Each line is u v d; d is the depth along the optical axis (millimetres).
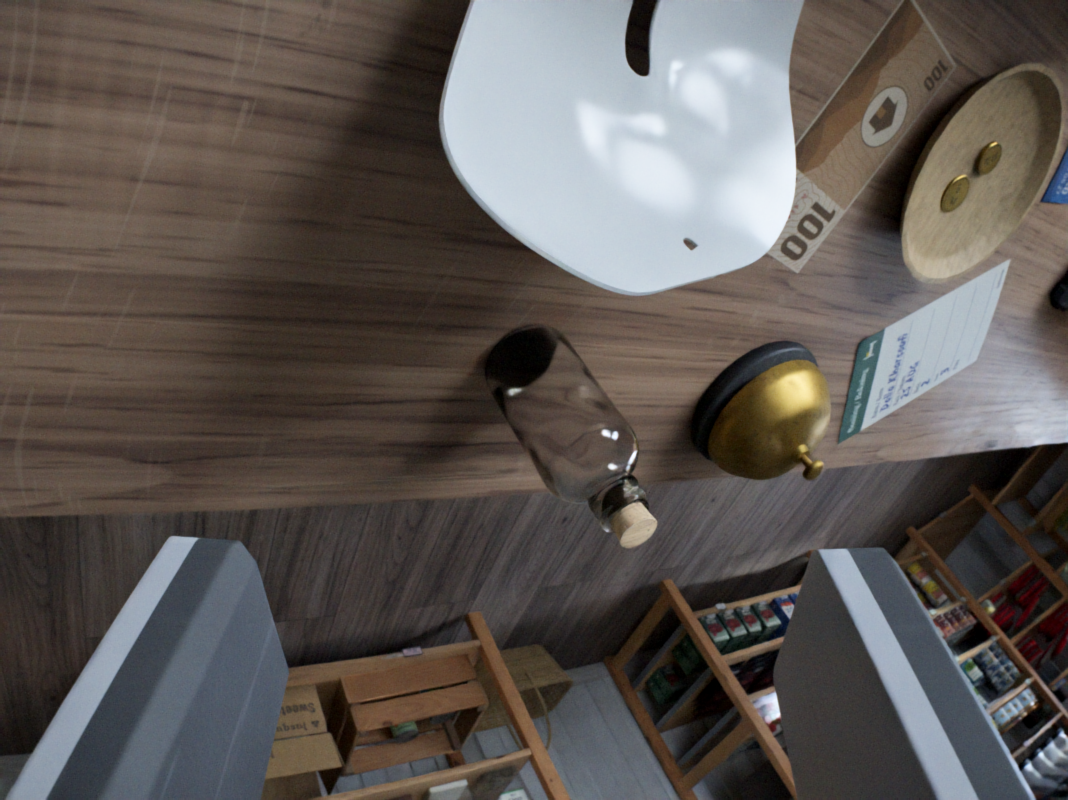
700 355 388
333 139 231
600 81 232
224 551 67
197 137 210
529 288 309
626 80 235
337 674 1880
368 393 307
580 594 2390
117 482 278
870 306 431
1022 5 320
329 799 1567
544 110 219
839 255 385
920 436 597
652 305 347
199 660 56
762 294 378
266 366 276
